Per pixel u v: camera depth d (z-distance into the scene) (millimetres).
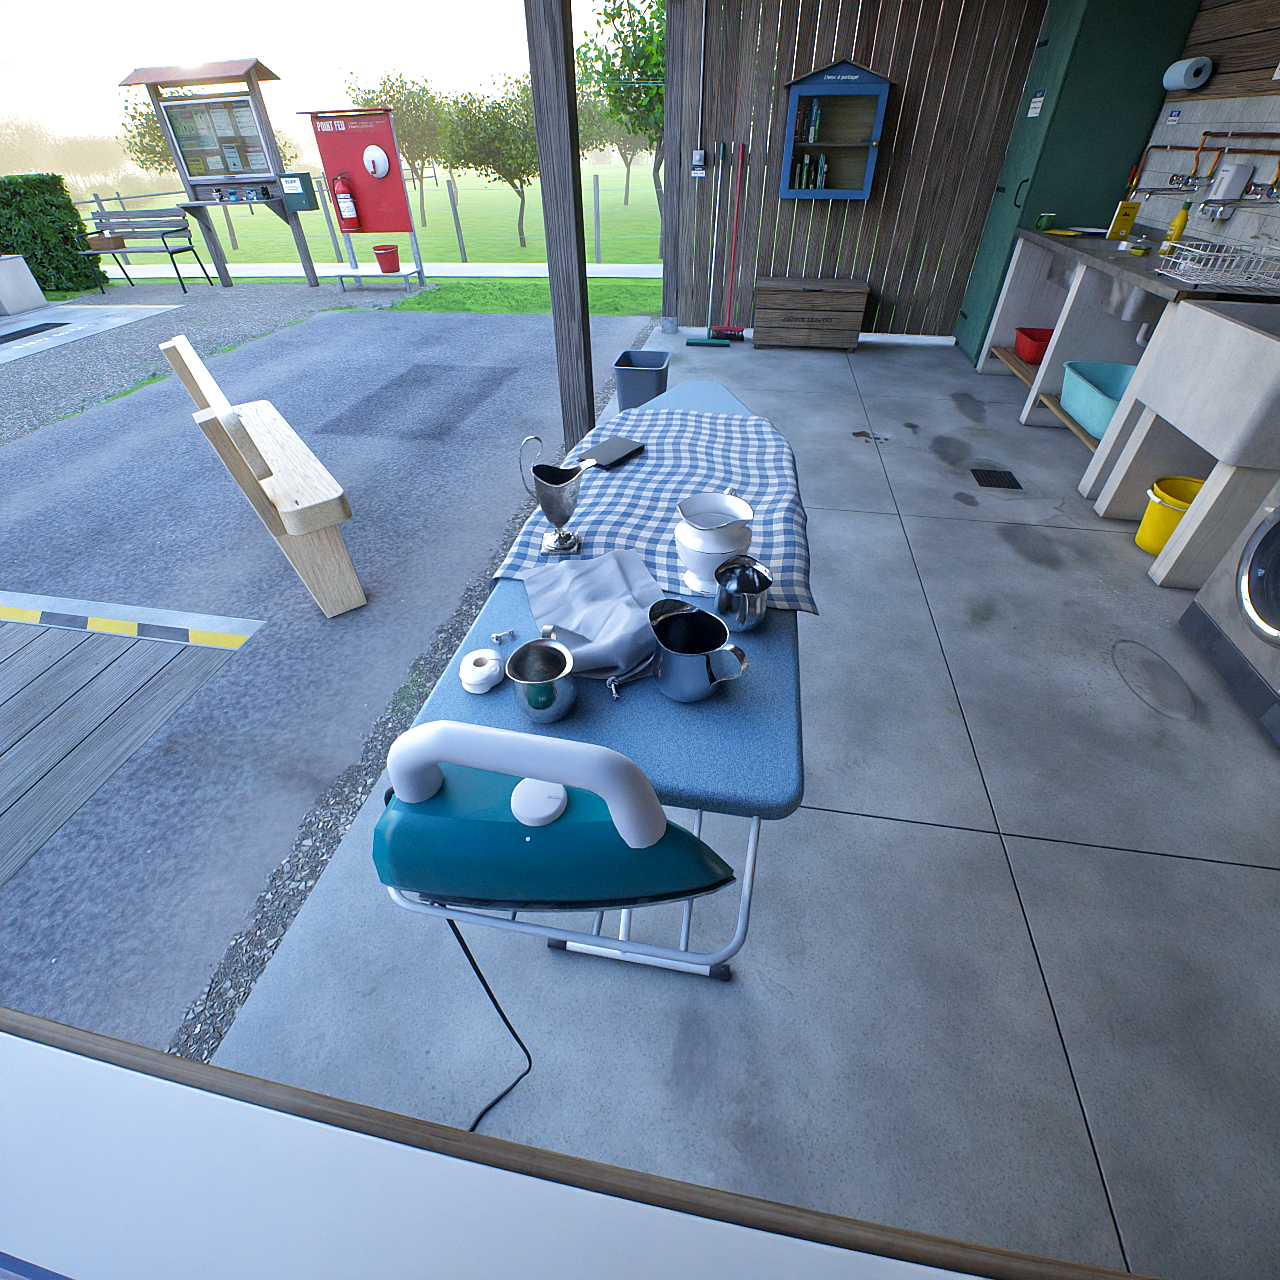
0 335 5665
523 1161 314
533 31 1769
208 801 1540
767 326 4530
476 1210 299
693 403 1241
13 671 1934
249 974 1215
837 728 1697
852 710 1748
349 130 6041
